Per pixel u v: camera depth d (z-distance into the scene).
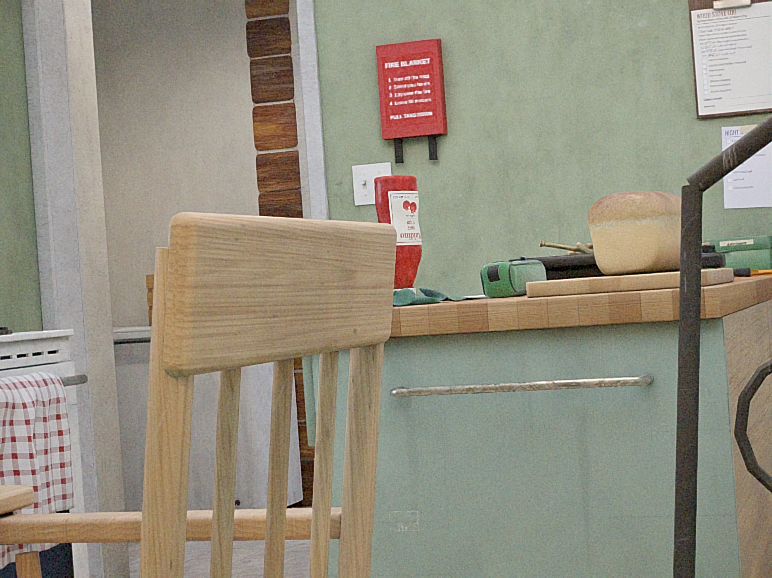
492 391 2.063
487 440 2.117
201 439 6.498
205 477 6.496
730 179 4.144
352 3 4.467
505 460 2.110
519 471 2.104
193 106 7.122
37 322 4.761
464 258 4.379
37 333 3.541
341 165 4.488
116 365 6.615
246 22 7.031
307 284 1.000
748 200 4.130
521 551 2.106
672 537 2.042
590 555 2.076
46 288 4.777
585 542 2.078
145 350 6.570
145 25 7.189
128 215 7.236
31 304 4.735
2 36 4.675
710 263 2.886
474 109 4.361
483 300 2.254
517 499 2.106
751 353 2.363
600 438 2.069
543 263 2.592
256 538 1.194
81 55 5.235
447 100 4.385
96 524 1.236
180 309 0.839
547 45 4.293
